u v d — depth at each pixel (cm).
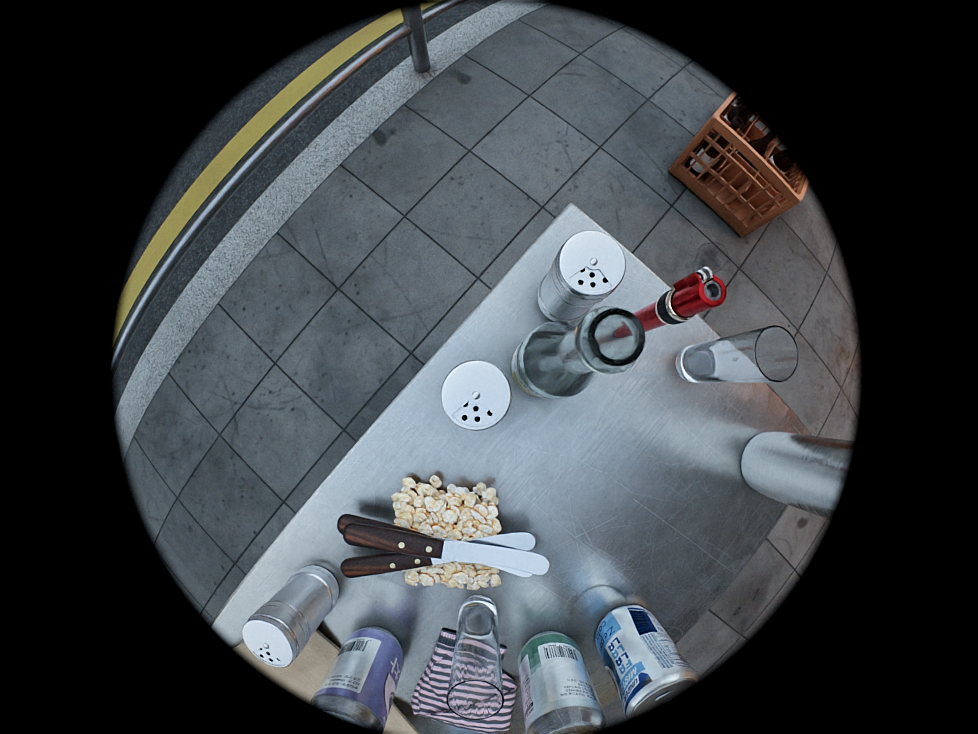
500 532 32.0
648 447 32.4
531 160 98.0
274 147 80.1
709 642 90.6
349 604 31.6
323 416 94.2
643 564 31.8
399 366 94.9
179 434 93.8
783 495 26.3
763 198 88.7
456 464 32.3
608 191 97.5
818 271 96.6
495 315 33.0
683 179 95.4
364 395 94.5
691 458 32.4
